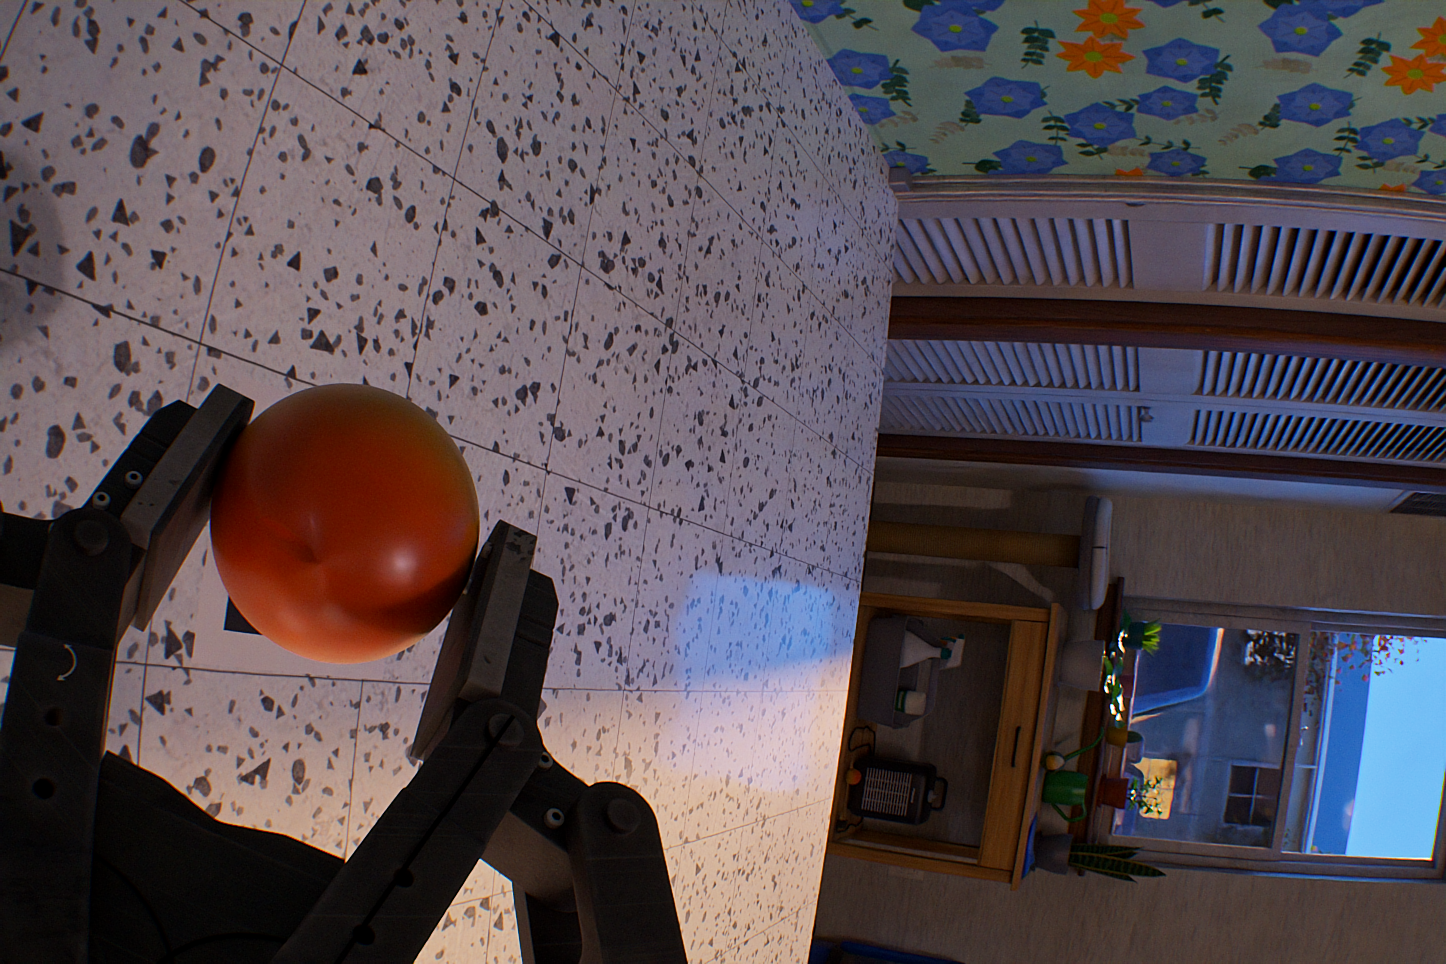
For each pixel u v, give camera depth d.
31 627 0.096
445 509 0.144
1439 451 2.011
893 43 0.681
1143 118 0.709
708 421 0.575
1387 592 2.437
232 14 0.253
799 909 0.790
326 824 0.318
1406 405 1.672
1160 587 2.744
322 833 0.317
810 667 0.764
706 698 0.597
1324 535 2.554
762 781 0.690
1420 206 0.685
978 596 2.972
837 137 0.751
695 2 0.523
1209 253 1.259
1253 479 2.351
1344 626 2.584
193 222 0.255
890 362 2.053
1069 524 2.895
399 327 0.342
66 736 0.086
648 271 0.501
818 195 0.718
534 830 0.126
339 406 0.140
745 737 0.656
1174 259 1.294
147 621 0.130
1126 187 0.806
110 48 0.216
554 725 0.449
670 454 0.536
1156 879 2.574
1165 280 1.371
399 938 0.094
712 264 0.566
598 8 0.436
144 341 0.244
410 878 0.101
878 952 2.781
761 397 0.643
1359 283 1.230
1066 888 2.680
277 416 0.139
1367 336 1.312
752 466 0.637
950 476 2.925
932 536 2.809
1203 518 2.724
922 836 2.894
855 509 0.840
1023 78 0.694
